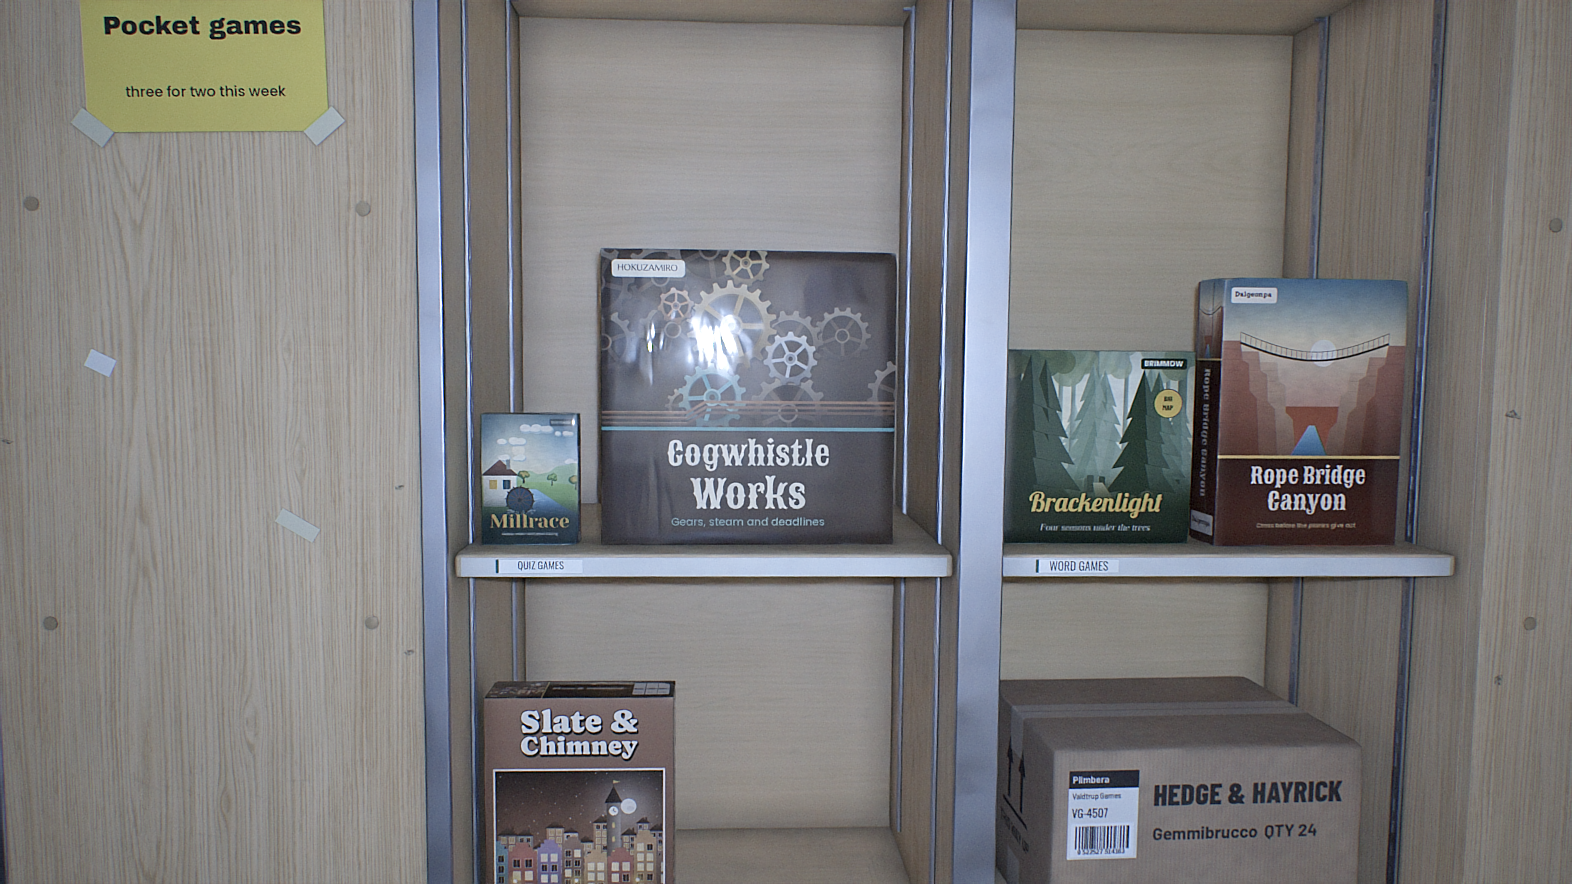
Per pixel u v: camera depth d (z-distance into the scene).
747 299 1.151
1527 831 1.138
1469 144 1.136
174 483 1.059
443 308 1.052
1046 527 1.195
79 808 1.080
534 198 1.455
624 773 1.198
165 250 1.041
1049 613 1.535
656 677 1.515
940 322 1.185
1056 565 1.128
